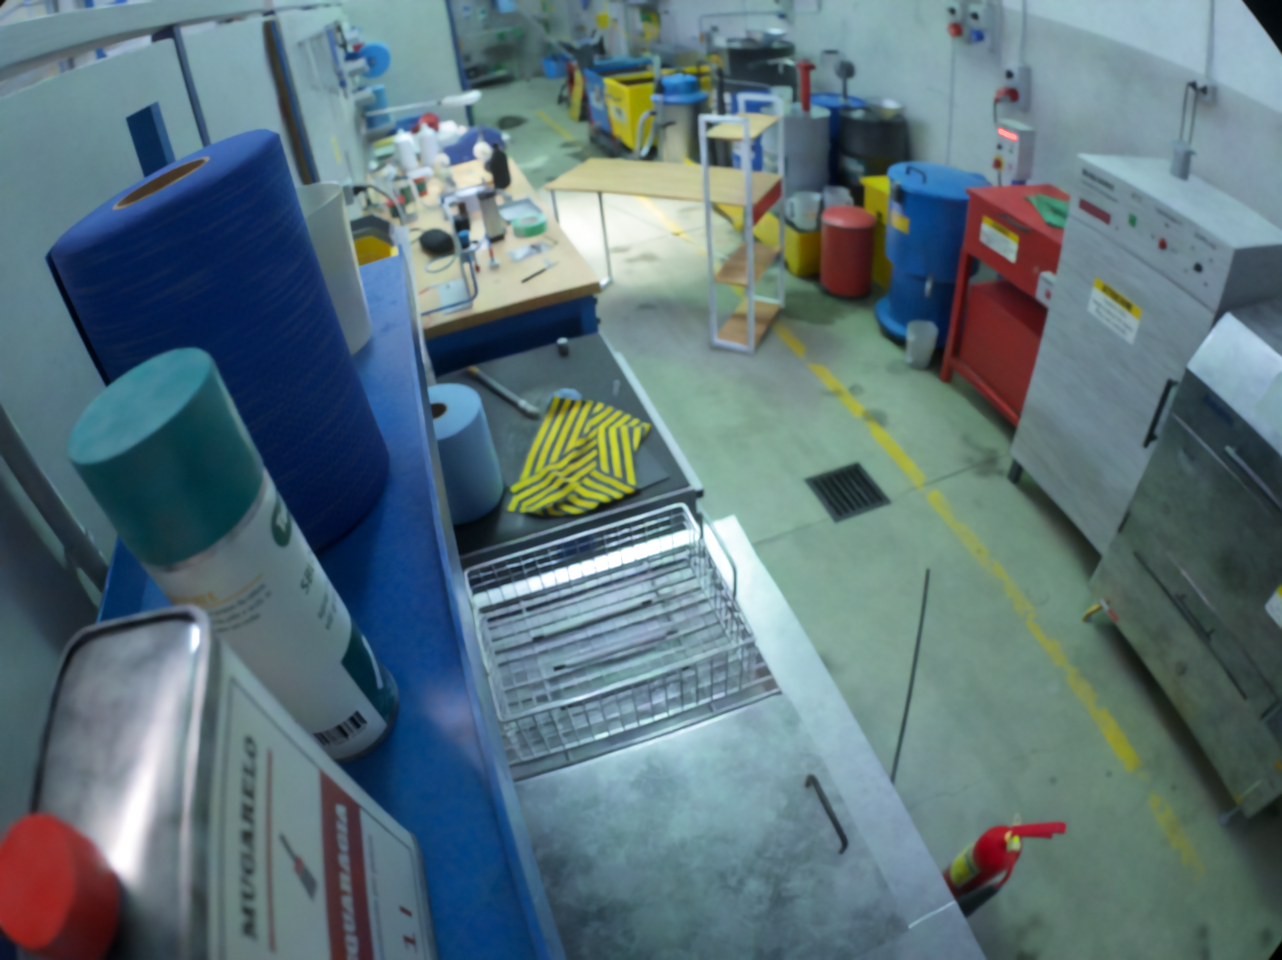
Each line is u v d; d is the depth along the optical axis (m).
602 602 1.144
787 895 0.768
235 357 0.318
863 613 2.124
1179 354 1.434
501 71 8.938
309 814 0.183
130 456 0.175
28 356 0.349
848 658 2.016
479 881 0.266
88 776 0.125
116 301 0.268
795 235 3.497
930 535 2.313
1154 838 1.383
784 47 3.662
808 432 2.760
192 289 0.283
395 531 0.424
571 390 1.764
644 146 5.033
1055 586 2.078
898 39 3.063
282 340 0.337
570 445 1.667
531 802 0.901
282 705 0.272
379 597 0.387
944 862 1.514
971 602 2.091
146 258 0.260
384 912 0.210
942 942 0.684
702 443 2.774
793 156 3.403
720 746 0.936
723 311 3.486
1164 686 1.570
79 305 0.274
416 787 0.301
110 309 0.271
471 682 0.328
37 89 0.339
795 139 3.329
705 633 1.144
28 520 0.325
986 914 1.381
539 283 2.019
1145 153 1.922
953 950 0.672
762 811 0.858
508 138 3.126
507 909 0.256
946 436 2.665
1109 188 1.472
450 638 0.362
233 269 0.295
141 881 0.107
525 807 0.896
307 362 0.357
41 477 0.324
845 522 2.402
